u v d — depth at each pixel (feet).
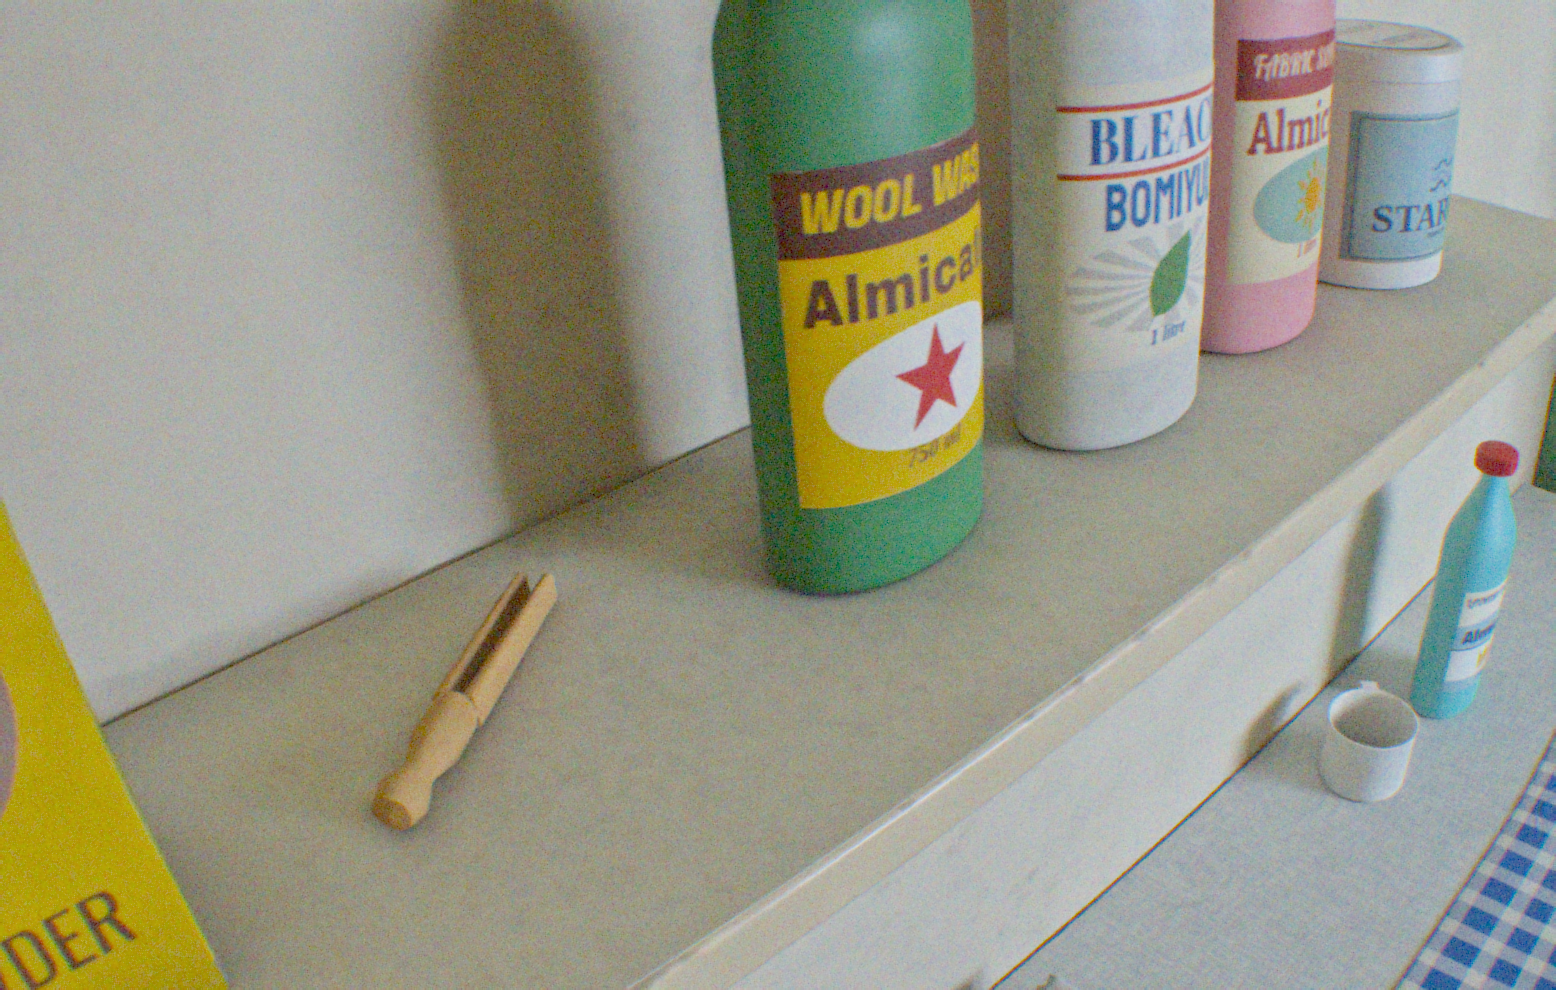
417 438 1.354
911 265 1.154
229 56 1.078
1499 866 2.831
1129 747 2.770
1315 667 3.425
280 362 1.219
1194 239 1.453
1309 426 1.541
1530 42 3.154
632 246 1.457
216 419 1.192
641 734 1.139
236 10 1.066
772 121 1.057
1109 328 1.437
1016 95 1.355
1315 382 1.646
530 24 1.272
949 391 1.253
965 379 1.274
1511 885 2.769
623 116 1.387
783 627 1.266
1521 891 2.747
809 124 1.056
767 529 1.298
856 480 1.231
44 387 1.063
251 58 1.093
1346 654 3.576
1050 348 1.462
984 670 1.180
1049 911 2.801
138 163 1.056
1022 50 1.315
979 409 1.330
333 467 1.298
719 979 0.946
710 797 1.060
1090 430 1.503
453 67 1.233
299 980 0.901
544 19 1.281
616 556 1.407
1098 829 2.815
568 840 1.026
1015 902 2.668
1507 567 3.129
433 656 1.266
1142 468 1.483
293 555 1.298
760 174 1.086
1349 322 1.811
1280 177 1.604
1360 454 1.469
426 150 1.247
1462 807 3.034
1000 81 1.770
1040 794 2.564
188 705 1.216
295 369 1.232
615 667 1.229
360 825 1.053
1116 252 1.392
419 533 1.396
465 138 1.271
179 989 0.859
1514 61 3.102
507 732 1.153
